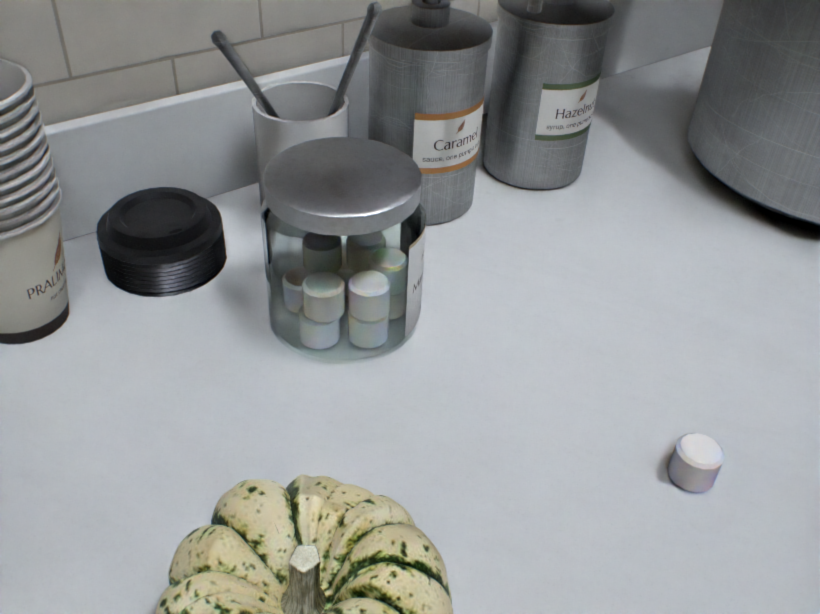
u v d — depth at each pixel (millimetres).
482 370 538
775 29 618
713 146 708
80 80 582
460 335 565
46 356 530
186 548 323
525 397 521
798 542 444
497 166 722
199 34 617
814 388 539
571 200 711
